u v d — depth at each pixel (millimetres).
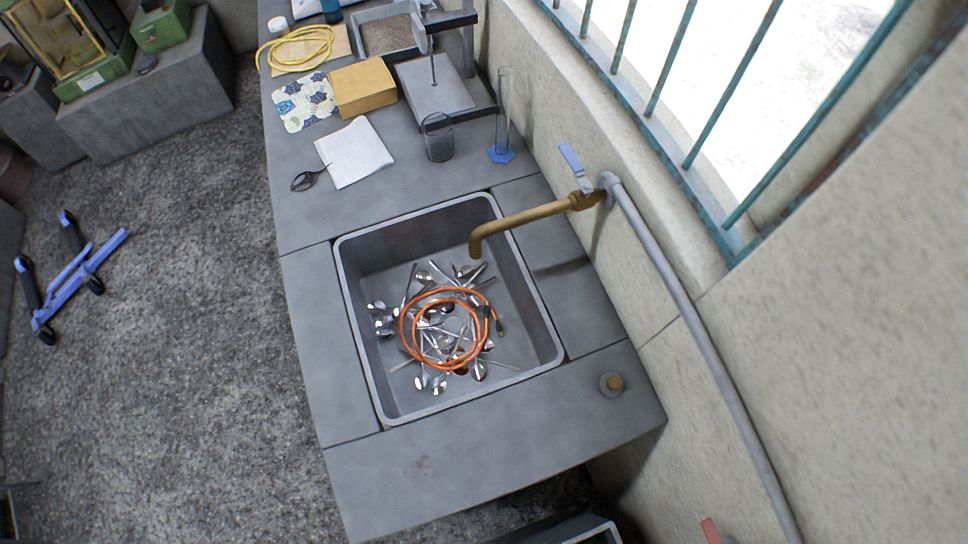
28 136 1852
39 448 1421
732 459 562
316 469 1471
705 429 622
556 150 864
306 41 1220
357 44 1138
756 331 454
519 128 1027
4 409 1484
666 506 851
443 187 964
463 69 1098
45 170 2176
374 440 731
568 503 1421
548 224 921
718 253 564
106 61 1724
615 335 813
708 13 2747
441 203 947
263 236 1907
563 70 723
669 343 669
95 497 1355
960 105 175
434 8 1286
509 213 933
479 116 1051
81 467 1406
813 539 405
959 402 216
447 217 983
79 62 1712
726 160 2098
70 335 1676
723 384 506
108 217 1981
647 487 935
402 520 670
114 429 1493
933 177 210
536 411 754
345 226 922
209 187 2043
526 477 703
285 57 1188
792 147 395
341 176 975
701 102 2291
